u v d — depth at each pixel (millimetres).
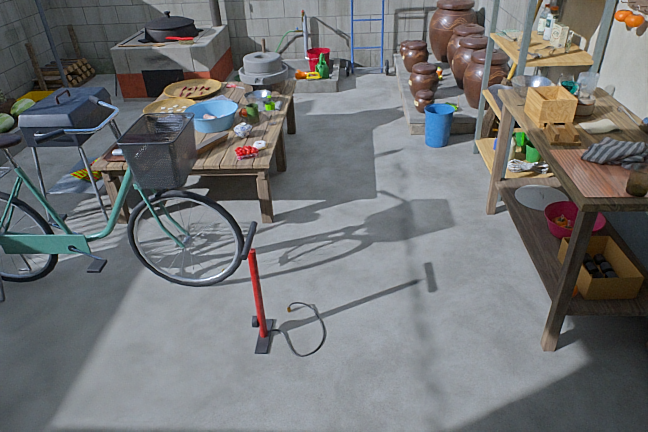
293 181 3618
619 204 1724
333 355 2226
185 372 2182
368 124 4458
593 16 2842
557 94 2400
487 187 3421
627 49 2487
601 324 2311
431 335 2301
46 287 2720
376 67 5604
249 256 2054
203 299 2580
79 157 4136
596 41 2696
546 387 2034
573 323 2324
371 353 2226
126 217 3209
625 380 2046
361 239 2969
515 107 2522
